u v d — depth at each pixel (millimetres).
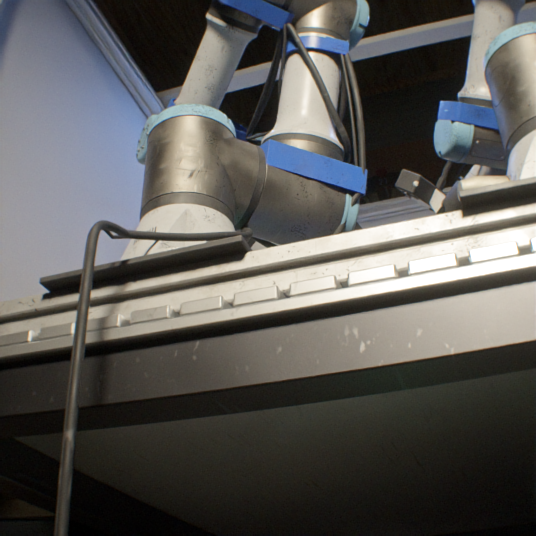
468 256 496
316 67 779
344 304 501
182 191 659
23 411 555
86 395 542
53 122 1058
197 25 2370
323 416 693
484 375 493
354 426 721
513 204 503
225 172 694
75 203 1084
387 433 743
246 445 768
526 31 616
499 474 908
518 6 768
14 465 743
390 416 698
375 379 493
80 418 557
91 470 858
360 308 502
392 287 490
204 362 523
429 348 471
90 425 571
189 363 526
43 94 1041
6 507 2315
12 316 615
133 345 550
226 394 513
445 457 827
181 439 750
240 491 941
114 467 844
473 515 1128
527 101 585
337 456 809
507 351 460
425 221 521
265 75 1348
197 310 534
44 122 1033
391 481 913
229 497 970
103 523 908
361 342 490
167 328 535
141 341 548
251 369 507
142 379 533
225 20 792
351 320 500
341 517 1095
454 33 1255
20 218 938
